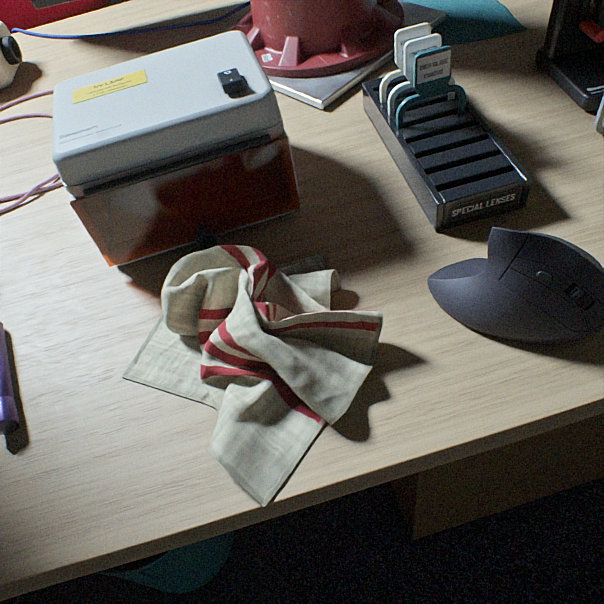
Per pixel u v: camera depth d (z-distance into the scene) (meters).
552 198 0.430
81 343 0.407
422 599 0.901
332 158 0.502
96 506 0.326
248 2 0.690
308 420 0.338
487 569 0.915
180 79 0.408
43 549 0.313
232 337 0.337
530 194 0.436
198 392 0.363
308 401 0.326
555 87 0.521
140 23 0.753
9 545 0.318
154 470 0.335
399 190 0.461
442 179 0.418
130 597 0.967
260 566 0.970
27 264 0.471
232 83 0.378
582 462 0.866
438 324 0.371
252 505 0.313
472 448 0.327
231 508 0.313
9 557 0.313
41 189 0.532
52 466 0.346
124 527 0.315
